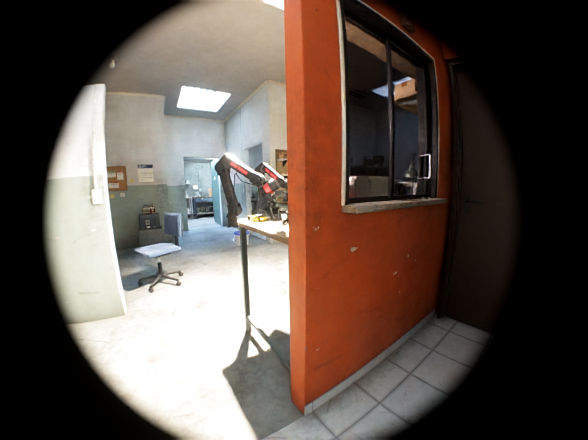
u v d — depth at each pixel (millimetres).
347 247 952
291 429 879
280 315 1873
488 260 1385
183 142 5645
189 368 1257
